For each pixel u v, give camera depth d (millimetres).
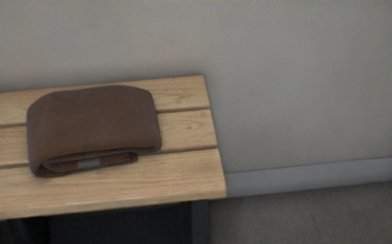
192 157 974
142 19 1031
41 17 1000
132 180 938
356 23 1099
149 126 979
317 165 1404
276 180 1427
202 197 935
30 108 1012
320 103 1250
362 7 1073
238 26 1069
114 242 1354
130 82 1115
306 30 1097
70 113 976
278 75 1173
